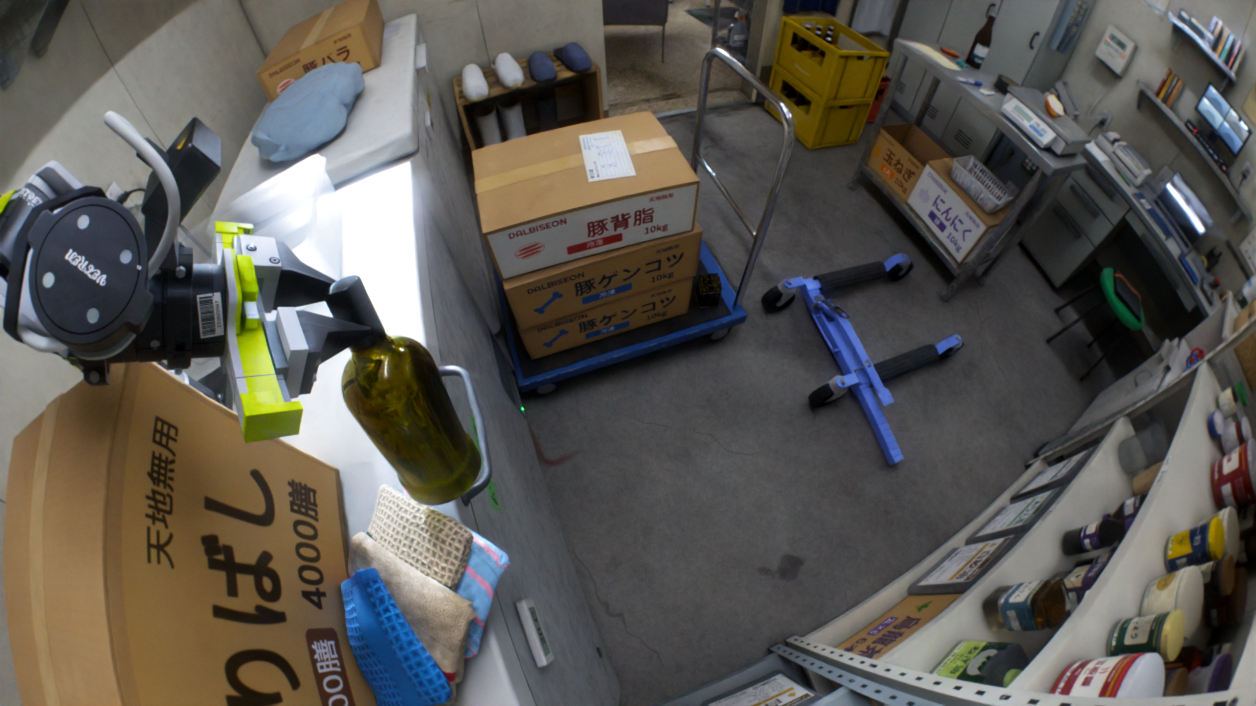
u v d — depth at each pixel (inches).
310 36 34.13
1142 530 12.31
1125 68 35.54
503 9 56.37
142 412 6.77
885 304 61.31
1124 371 52.93
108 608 3.60
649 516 47.80
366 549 12.81
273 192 28.28
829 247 67.01
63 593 3.18
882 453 50.04
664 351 58.20
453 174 53.97
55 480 4.61
